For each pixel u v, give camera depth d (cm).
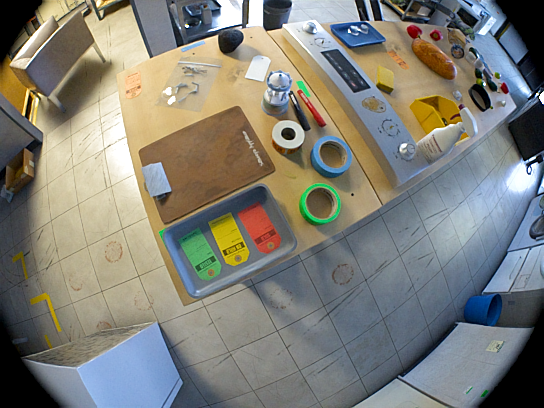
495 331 87.3
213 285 51.4
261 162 61.2
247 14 178.2
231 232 55.6
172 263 52.6
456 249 155.4
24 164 125.3
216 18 175.5
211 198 57.5
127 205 142.2
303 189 60.6
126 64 174.9
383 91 78.9
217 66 69.1
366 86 71.8
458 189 171.1
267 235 56.2
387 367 126.3
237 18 177.1
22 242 121.5
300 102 68.1
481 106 88.7
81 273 125.3
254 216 57.1
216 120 63.5
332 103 74.1
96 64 173.8
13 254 116.4
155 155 59.1
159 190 55.3
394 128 68.2
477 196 172.3
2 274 107.2
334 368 125.2
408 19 247.9
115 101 163.1
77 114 157.2
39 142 143.2
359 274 144.2
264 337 128.6
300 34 76.6
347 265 145.2
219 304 131.9
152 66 68.0
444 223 160.4
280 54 73.5
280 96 62.1
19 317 100.6
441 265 150.5
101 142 152.3
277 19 182.9
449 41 103.0
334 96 74.4
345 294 139.9
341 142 61.4
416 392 93.7
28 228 125.9
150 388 77.5
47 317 109.5
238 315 131.1
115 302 123.8
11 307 100.6
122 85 65.1
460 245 156.7
